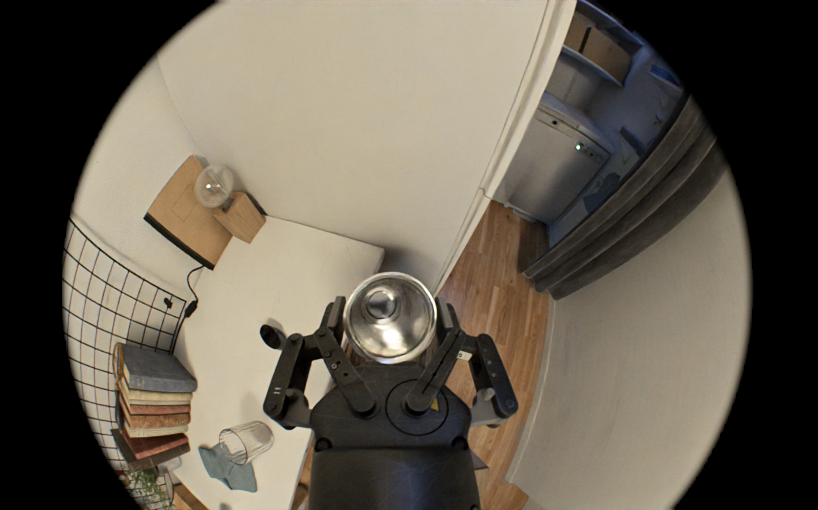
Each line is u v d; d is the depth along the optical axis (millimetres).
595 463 348
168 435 176
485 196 234
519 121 131
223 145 234
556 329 984
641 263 468
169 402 199
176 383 224
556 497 393
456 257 381
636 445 231
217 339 335
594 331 681
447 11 53
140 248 181
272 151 246
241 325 353
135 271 176
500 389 100
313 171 276
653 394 267
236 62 84
